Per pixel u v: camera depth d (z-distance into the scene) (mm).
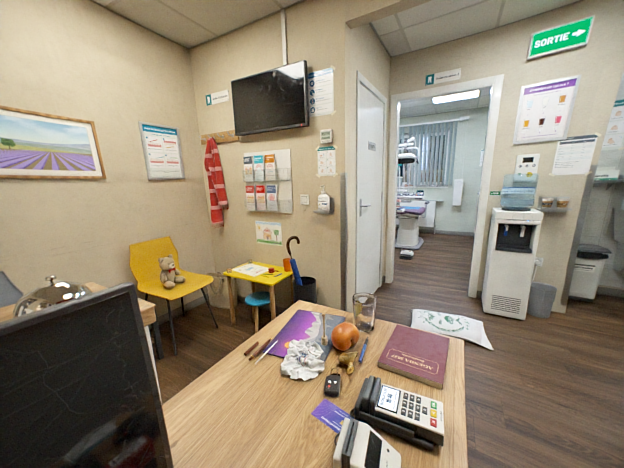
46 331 288
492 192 2441
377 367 738
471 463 1176
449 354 782
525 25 2135
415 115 5286
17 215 1568
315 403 626
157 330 1851
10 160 1527
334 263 2073
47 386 290
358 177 2088
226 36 2151
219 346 2023
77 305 309
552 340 1997
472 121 4912
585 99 2055
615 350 1901
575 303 2541
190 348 2007
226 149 2404
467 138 5003
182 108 2369
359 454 447
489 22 2133
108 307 334
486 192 2456
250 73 2107
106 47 1867
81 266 1829
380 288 2987
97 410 327
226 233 2631
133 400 360
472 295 2693
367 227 2453
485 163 2415
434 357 745
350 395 646
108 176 1920
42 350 286
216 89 2319
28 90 1576
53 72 1656
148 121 2127
